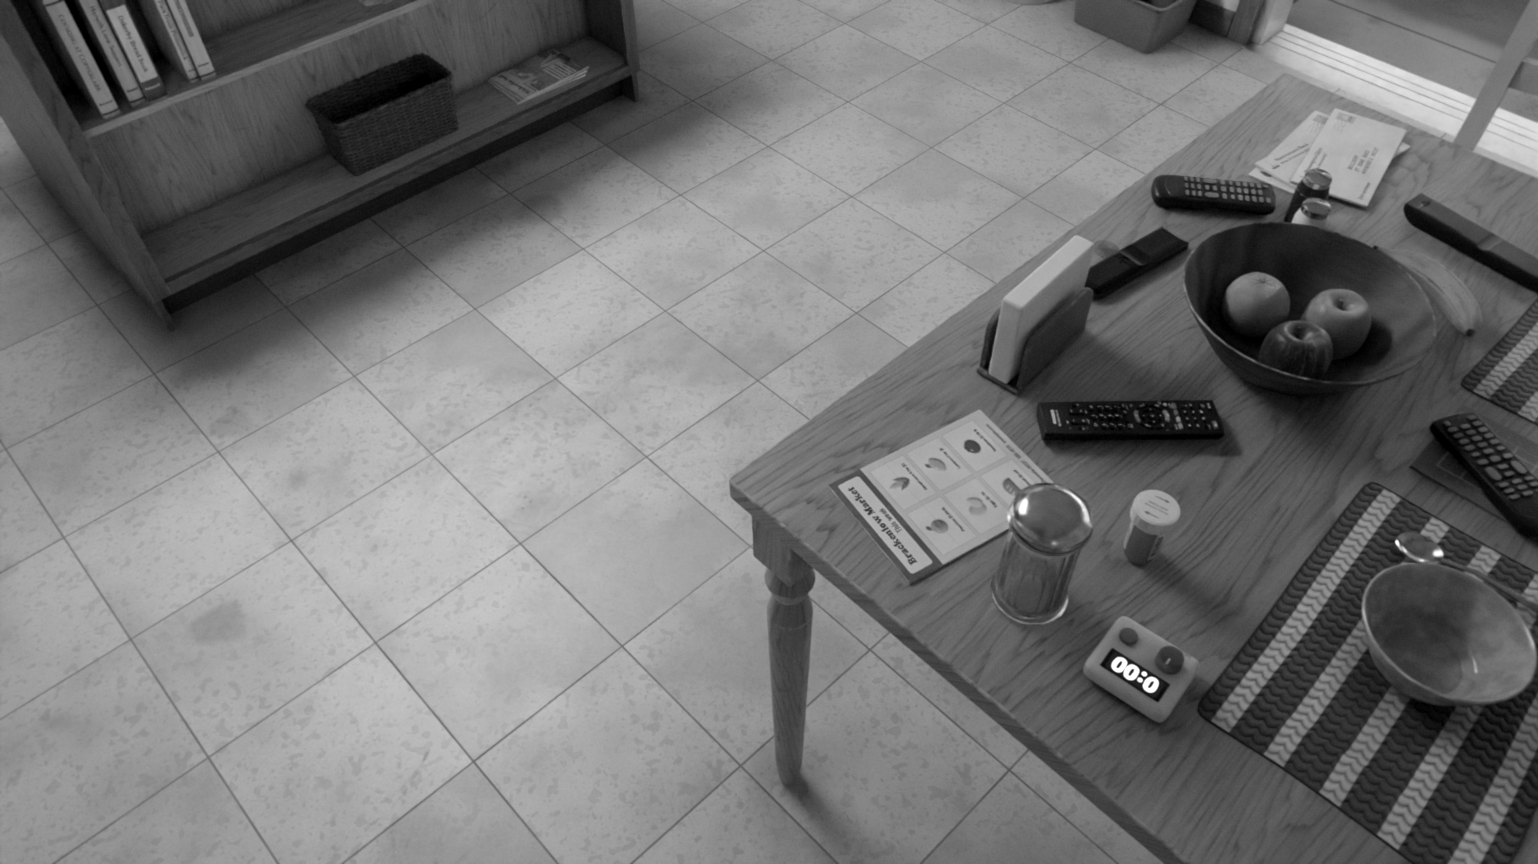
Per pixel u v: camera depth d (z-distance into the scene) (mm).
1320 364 1246
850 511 1177
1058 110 3037
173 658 1913
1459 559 1135
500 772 1774
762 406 2304
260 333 2454
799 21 3362
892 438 1249
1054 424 1238
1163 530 1078
